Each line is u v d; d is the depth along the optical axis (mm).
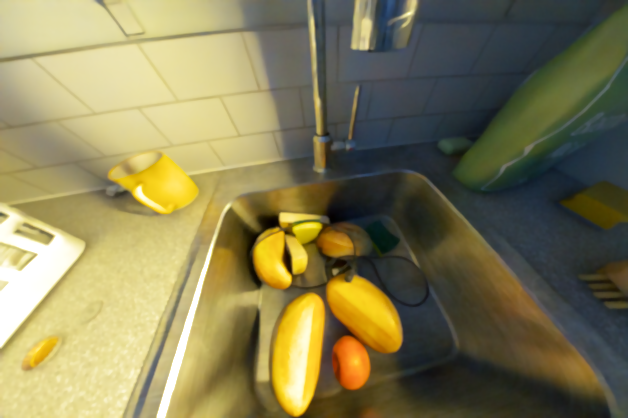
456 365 229
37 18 150
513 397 153
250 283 299
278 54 214
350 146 285
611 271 149
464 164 274
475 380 190
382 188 356
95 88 200
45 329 159
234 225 288
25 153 242
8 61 163
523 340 173
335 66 238
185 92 227
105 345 150
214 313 197
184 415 134
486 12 216
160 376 133
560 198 254
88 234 245
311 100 272
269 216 360
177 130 268
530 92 176
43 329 159
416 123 350
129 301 177
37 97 193
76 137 241
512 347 183
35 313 170
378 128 344
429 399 179
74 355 144
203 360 166
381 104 300
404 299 306
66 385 130
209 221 250
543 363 154
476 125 384
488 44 244
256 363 252
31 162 255
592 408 116
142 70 197
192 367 152
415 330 273
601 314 148
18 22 149
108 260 213
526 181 271
